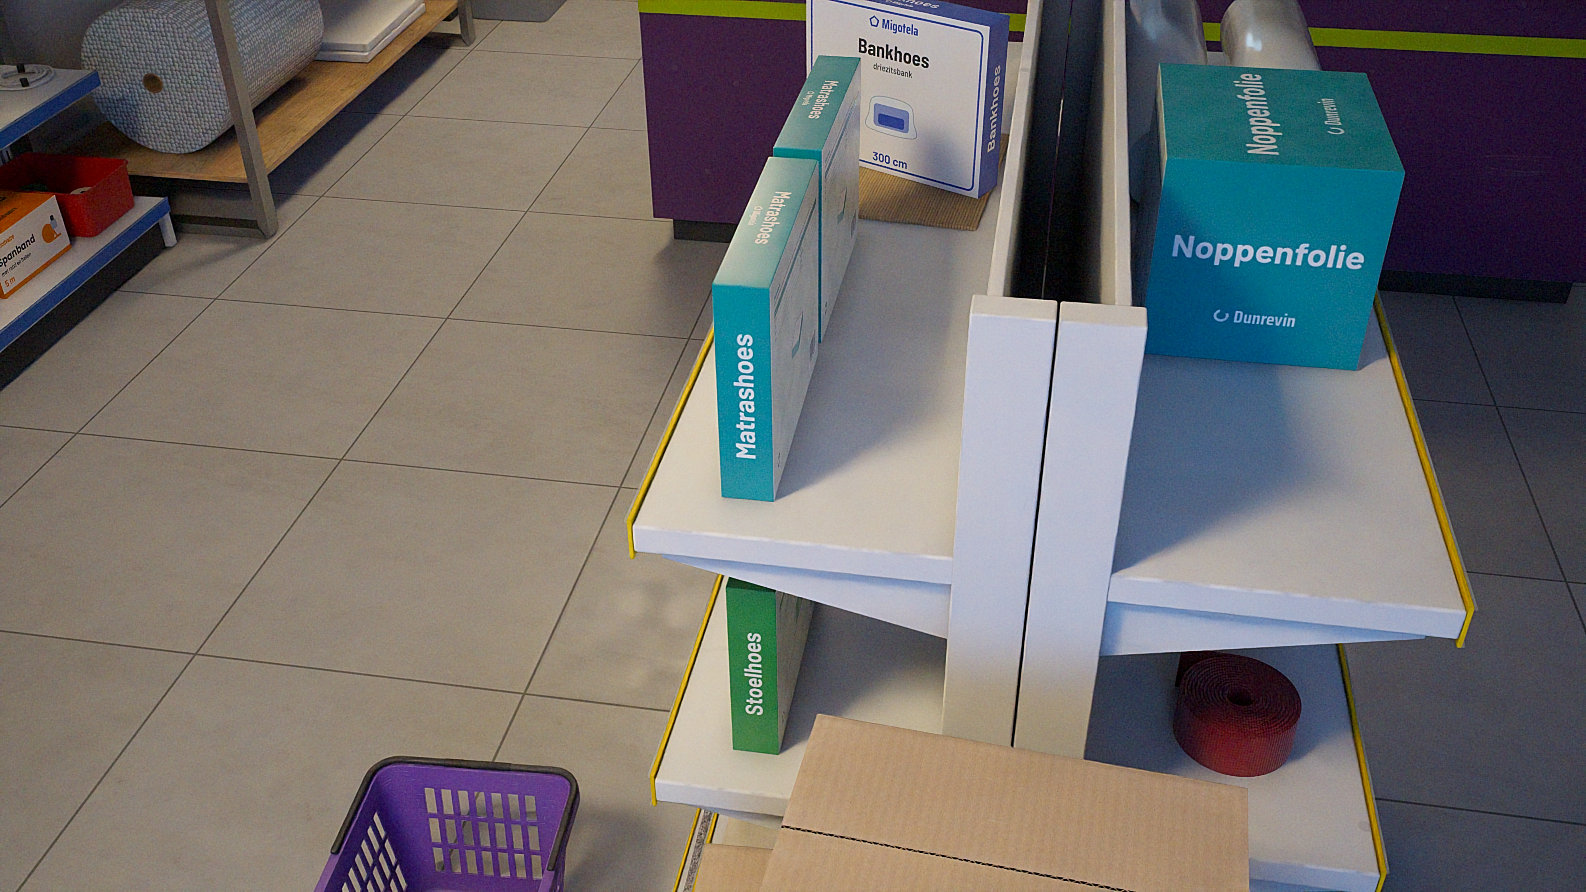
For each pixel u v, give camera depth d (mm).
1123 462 1070
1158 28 1843
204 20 3835
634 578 2737
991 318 1022
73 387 3303
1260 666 1402
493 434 3136
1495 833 2229
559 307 3591
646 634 2609
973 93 1614
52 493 2972
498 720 2438
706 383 1364
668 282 3692
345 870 1931
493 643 2593
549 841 2084
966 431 1078
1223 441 1279
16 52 3876
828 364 1390
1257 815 1316
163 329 3515
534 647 2584
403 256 3819
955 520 1128
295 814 2275
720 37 3509
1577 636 2589
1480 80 3262
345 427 3162
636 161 4308
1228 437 1284
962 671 1212
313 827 2254
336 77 4442
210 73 3824
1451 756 2357
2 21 3720
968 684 1219
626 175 4228
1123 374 1029
